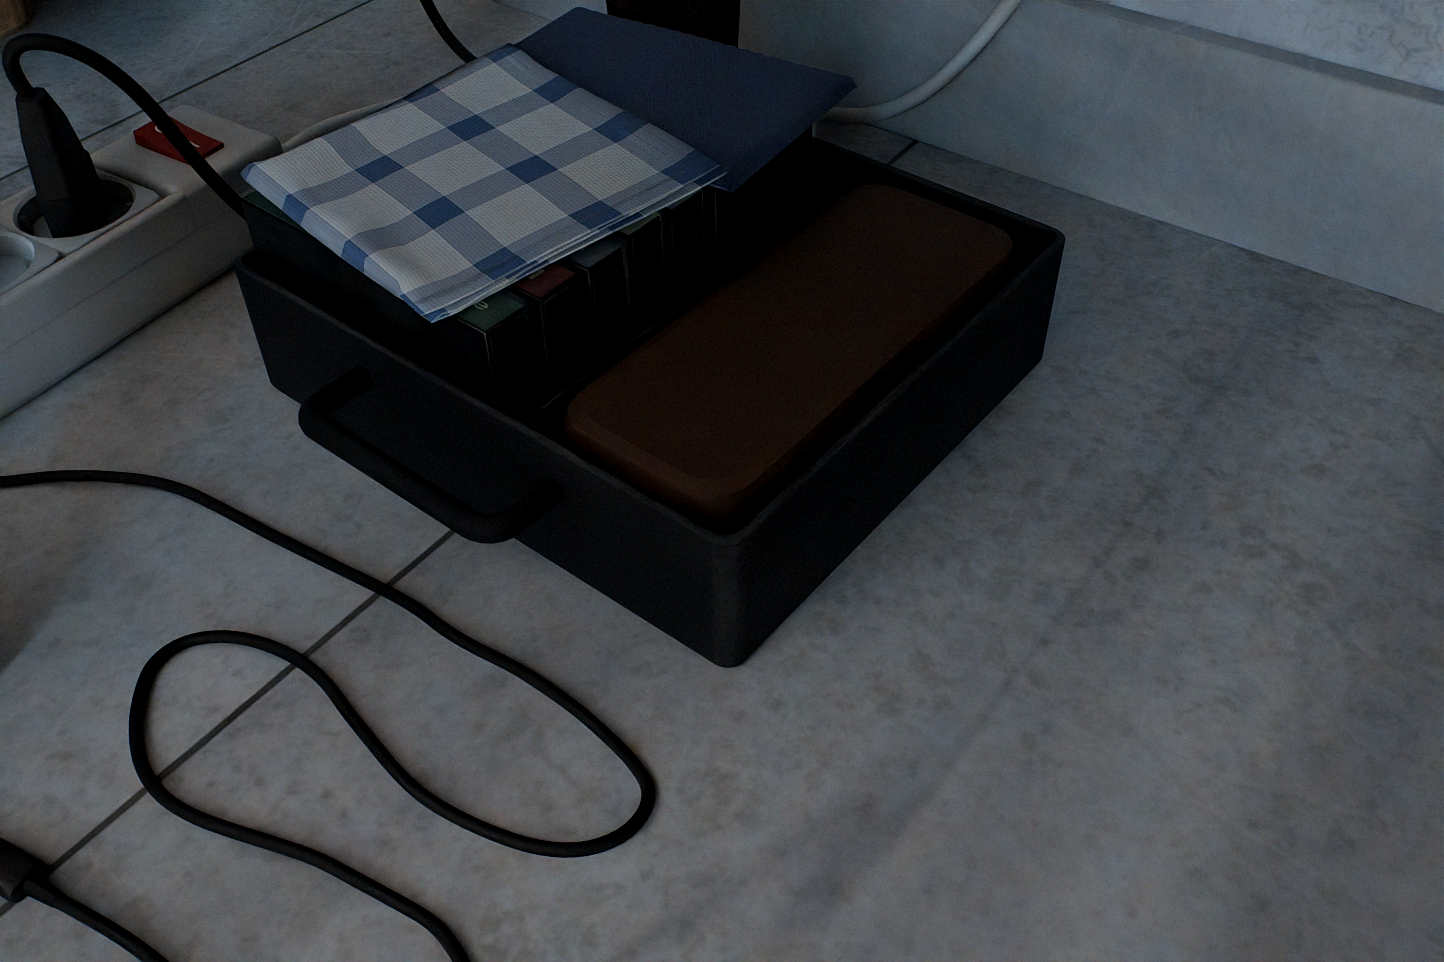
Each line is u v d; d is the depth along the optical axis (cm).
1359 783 33.9
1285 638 37.4
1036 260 41.8
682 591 35.5
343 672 36.8
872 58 56.3
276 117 59.5
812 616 38.1
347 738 35.2
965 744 34.9
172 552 40.2
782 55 59.0
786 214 45.7
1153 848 32.7
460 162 41.1
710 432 36.0
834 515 37.3
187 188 47.7
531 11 66.6
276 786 34.2
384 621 38.1
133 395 45.5
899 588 38.9
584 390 37.5
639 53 46.7
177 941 31.1
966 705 35.8
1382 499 41.4
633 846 32.8
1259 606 38.3
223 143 49.6
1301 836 32.9
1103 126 51.8
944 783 34.1
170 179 48.1
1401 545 39.9
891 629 37.8
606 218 38.6
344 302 40.2
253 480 42.4
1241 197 50.1
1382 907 31.5
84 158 46.7
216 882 32.2
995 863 32.4
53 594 39.0
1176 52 48.4
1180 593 38.6
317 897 31.9
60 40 42.6
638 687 36.4
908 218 43.5
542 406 38.0
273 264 41.9
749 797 33.8
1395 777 34.1
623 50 46.9
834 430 37.1
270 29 65.9
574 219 38.7
